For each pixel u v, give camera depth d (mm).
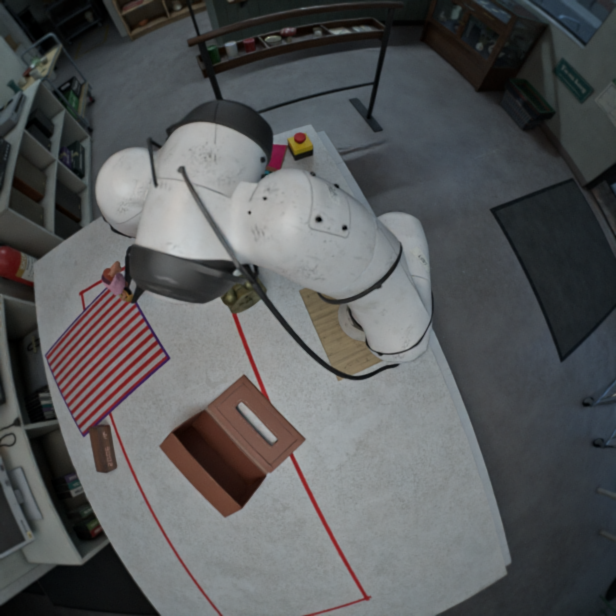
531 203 1759
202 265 227
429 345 782
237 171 231
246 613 599
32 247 1147
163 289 226
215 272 231
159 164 230
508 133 1908
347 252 247
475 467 709
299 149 846
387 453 724
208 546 658
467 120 1913
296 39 1166
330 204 223
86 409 730
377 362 760
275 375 766
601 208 1774
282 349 780
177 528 667
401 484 705
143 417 736
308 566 650
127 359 765
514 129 1924
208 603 603
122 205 245
